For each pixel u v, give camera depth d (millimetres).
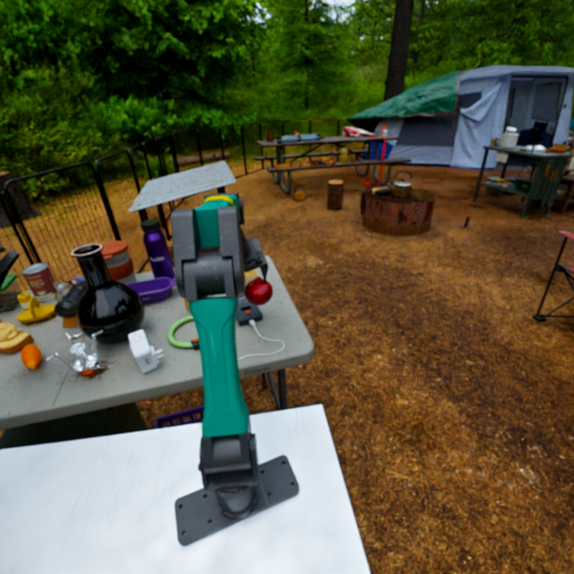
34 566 414
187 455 561
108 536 449
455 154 6595
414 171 6383
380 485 1161
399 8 9040
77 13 6033
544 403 1439
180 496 499
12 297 983
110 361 752
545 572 899
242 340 807
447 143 6595
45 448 574
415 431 1350
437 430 1349
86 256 688
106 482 519
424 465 1219
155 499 495
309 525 459
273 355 755
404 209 3164
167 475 529
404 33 9299
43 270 966
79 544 439
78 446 578
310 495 496
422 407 1456
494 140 3948
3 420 616
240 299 933
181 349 783
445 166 6735
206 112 7873
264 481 508
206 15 6753
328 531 451
